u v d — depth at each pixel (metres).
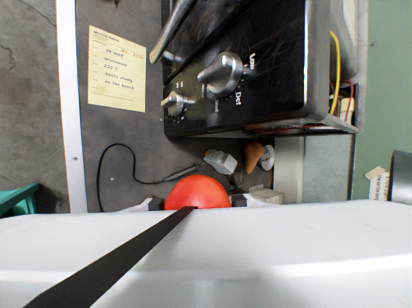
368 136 0.405
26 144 0.772
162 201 0.111
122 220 0.058
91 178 0.248
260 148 0.451
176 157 0.346
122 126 0.273
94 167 0.250
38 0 0.758
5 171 0.729
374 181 0.399
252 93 0.122
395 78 0.356
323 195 0.516
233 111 0.141
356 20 0.283
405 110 0.347
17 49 0.727
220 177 0.441
